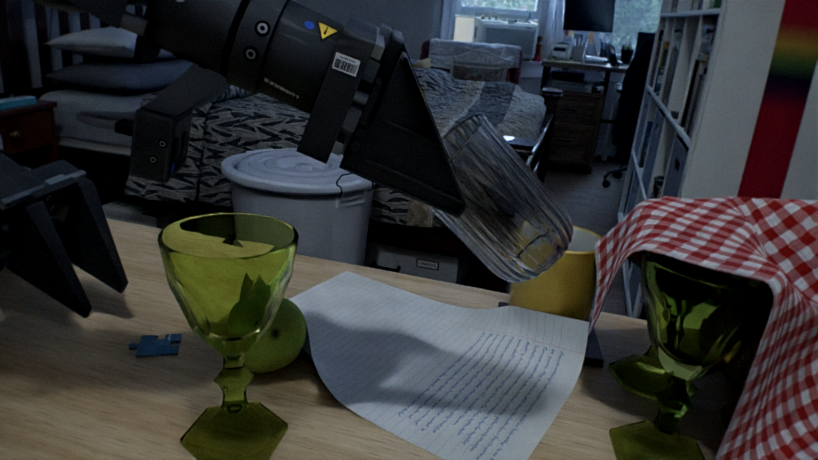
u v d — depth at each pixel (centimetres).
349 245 188.9
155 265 70.3
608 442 46.3
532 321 57.0
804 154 155.2
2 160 51.1
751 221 51.9
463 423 47.1
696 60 186.1
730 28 151.1
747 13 148.9
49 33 282.8
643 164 296.0
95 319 58.1
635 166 303.8
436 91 320.3
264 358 48.1
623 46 442.2
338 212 180.5
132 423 44.6
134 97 260.3
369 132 35.2
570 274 54.4
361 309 63.3
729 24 150.9
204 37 33.7
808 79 148.7
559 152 447.3
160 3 32.9
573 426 47.8
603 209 364.5
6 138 222.6
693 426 48.9
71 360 51.5
